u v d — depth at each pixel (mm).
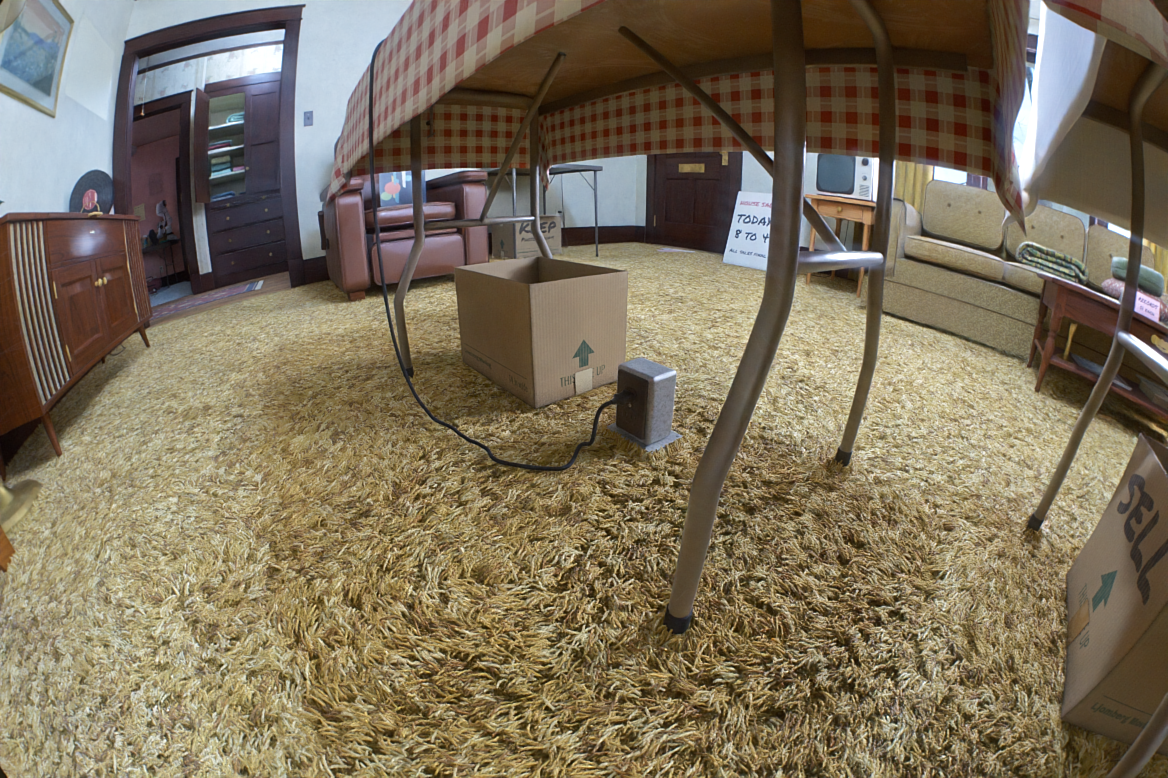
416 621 410
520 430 814
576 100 961
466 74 312
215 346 1365
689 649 388
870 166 1873
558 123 1141
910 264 1644
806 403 921
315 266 2580
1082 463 568
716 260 3279
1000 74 272
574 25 519
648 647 392
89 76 642
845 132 572
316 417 844
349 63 2153
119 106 1109
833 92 554
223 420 805
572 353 899
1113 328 629
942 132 436
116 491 493
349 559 483
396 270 1950
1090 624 195
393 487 637
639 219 4321
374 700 312
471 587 464
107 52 720
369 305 1857
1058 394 947
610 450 753
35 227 374
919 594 407
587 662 378
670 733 299
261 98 2751
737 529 554
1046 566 361
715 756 272
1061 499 480
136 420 767
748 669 354
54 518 353
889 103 391
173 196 4268
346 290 1857
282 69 1854
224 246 3085
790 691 321
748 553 511
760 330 310
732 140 759
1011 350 1291
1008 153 323
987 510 519
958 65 328
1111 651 125
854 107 538
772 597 440
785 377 1063
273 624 368
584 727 310
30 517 311
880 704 279
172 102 2097
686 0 411
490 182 3243
